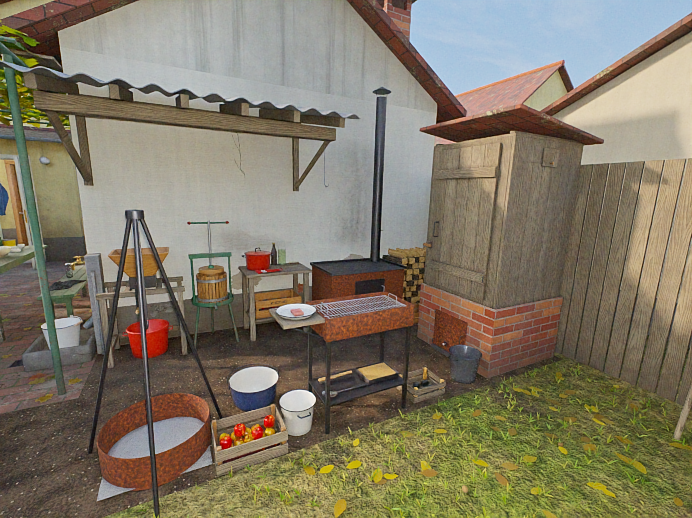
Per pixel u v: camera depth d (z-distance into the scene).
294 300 3.684
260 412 2.171
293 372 2.915
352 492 1.758
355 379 2.442
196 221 3.442
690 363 2.461
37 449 1.990
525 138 2.576
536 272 2.969
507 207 2.631
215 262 3.605
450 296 3.217
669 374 2.576
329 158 3.978
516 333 2.971
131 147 3.073
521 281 2.894
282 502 1.691
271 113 3.075
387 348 3.418
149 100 3.069
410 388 2.550
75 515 1.596
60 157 6.706
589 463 1.994
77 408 2.367
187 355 3.165
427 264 3.509
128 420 2.096
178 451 1.789
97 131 2.939
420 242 4.866
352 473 1.878
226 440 1.900
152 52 3.012
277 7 3.412
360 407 2.461
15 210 8.120
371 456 2.003
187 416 2.270
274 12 3.408
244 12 3.285
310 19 3.581
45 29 2.607
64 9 2.520
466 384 2.800
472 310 2.988
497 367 2.937
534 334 3.104
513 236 2.731
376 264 3.996
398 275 3.808
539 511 1.679
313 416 2.348
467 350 2.971
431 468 1.927
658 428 2.318
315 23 3.612
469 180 2.903
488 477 1.875
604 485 1.843
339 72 3.836
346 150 4.059
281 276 3.982
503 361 2.961
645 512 1.689
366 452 2.034
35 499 1.672
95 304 3.058
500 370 2.966
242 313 3.849
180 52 3.108
